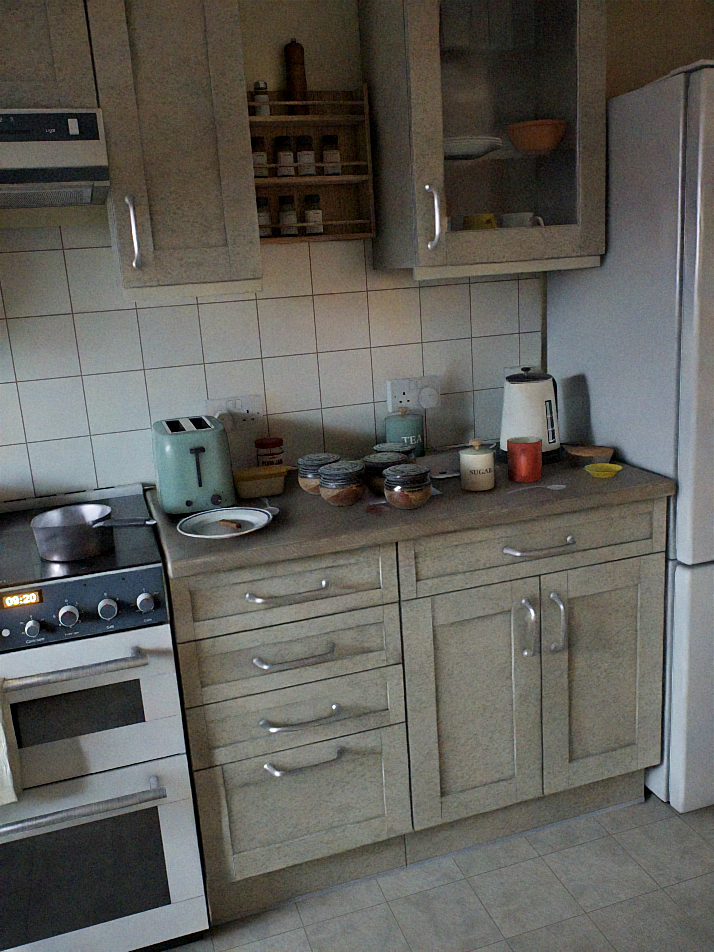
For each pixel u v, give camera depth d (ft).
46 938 5.509
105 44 5.342
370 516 5.870
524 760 6.537
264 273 6.993
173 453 5.969
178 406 7.005
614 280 6.757
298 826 6.061
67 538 5.287
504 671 6.333
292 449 7.390
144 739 5.426
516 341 7.844
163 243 5.727
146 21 5.410
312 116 6.574
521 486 6.373
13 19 5.181
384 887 6.495
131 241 5.637
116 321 6.712
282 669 5.759
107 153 5.478
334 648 5.770
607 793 7.154
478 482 6.290
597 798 7.131
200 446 6.012
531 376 6.949
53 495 6.763
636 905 6.149
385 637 5.926
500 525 6.024
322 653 5.828
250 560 5.365
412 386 7.474
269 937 6.082
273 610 5.619
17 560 5.433
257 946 6.008
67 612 5.037
